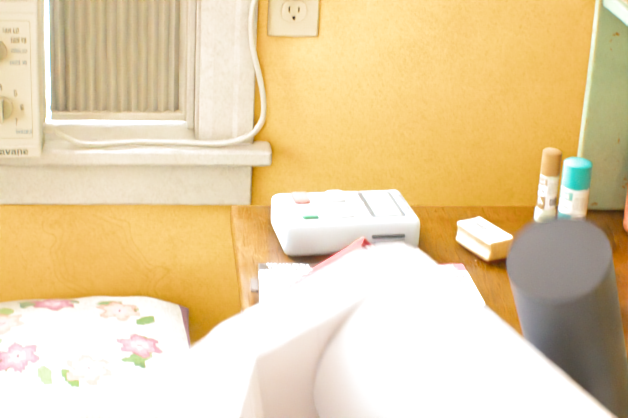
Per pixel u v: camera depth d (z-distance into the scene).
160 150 1.789
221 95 1.799
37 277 1.887
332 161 1.869
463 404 0.391
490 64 1.840
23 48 1.672
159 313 1.734
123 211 1.863
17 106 1.701
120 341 1.642
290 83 1.818
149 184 1.835
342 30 1.797
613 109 1.576
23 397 1.522
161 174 1.832
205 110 1.807
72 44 1.837
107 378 1.558
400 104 1.848
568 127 1.890
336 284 0.430
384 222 1.467
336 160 1.870
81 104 1.867
